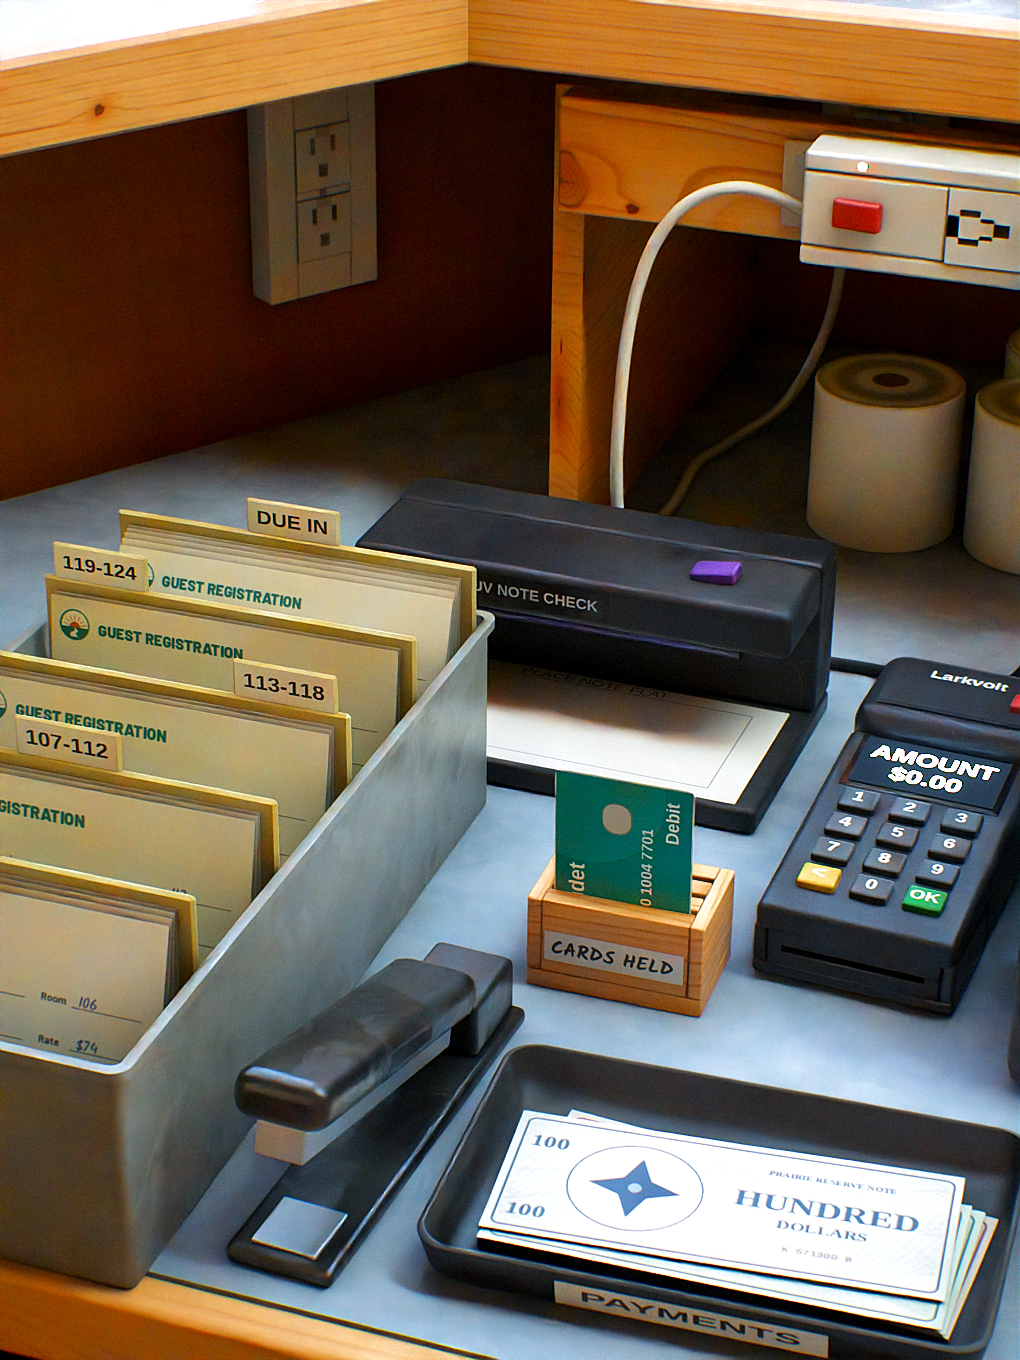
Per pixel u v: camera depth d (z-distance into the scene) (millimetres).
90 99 1192
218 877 1009
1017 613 1385
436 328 1648
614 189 1321
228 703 1068
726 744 1243
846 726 1284
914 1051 1063
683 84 1274
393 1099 1023
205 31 1214
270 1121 923
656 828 1058
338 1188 978
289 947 1022
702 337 1599
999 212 1228
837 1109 1003
